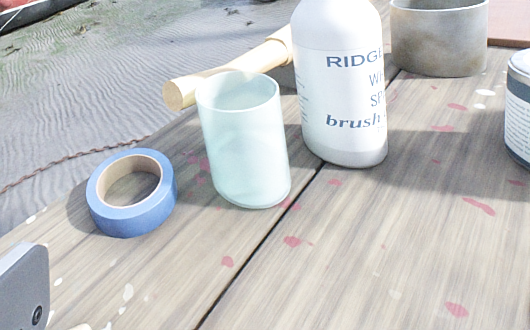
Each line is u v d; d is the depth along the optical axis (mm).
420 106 387
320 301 223
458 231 249
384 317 209
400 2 490
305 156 348
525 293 207
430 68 436
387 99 411
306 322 214
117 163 378
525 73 268
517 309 201
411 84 431
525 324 193
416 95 408
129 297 251
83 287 267
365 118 299
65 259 295
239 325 220
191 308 235
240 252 264
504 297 208
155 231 301
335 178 313
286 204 298
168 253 277
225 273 252
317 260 247
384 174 306
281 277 241
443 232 250
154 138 444
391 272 231
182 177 359
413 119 368
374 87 292
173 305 239
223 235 281
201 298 239
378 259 240
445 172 297
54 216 347
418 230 254
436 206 269
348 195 293
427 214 264
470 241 241
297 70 332
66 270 284
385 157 325
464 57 416
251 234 277
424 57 437
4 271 76
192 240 283
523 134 279
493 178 284
